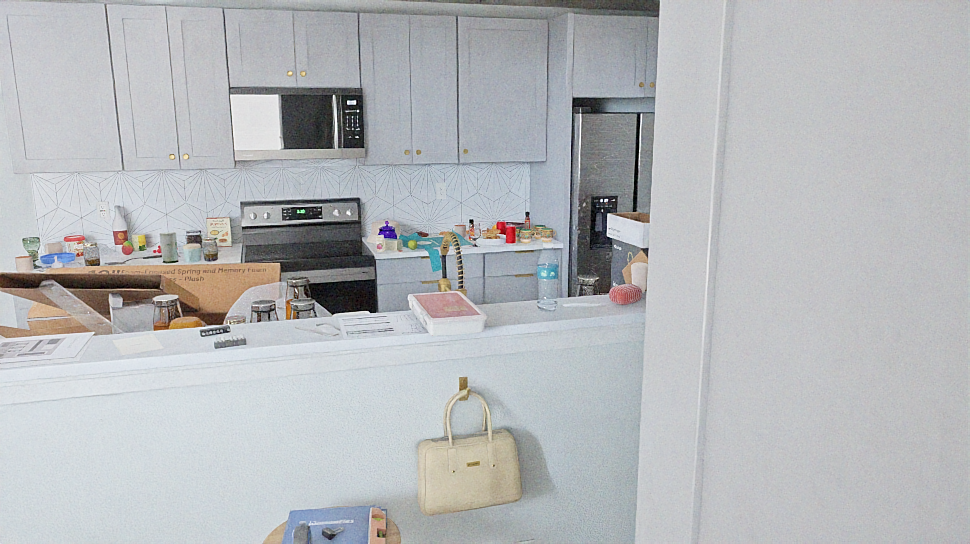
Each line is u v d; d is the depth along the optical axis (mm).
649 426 523
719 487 456
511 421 2189
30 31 3955
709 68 426
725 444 447
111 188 4516
